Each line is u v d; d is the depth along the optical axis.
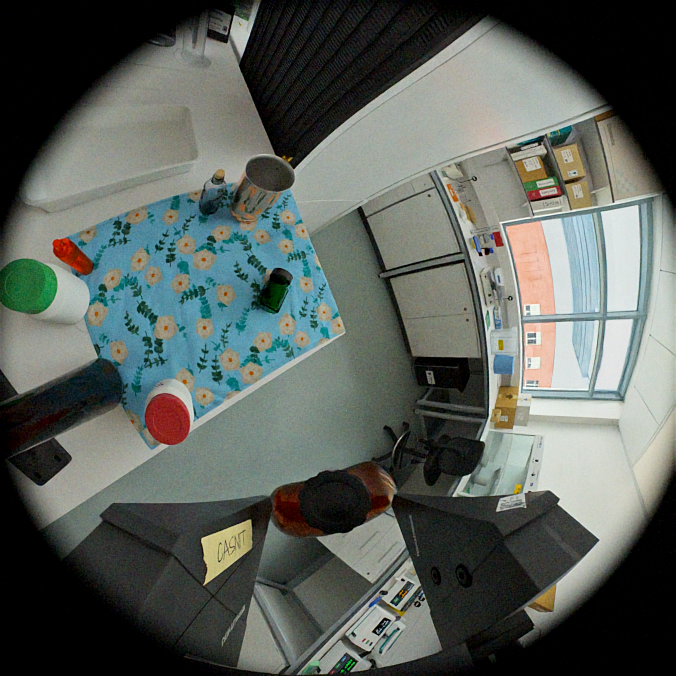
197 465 0.922
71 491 0.099
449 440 1.691
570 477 0.956
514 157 0.833
